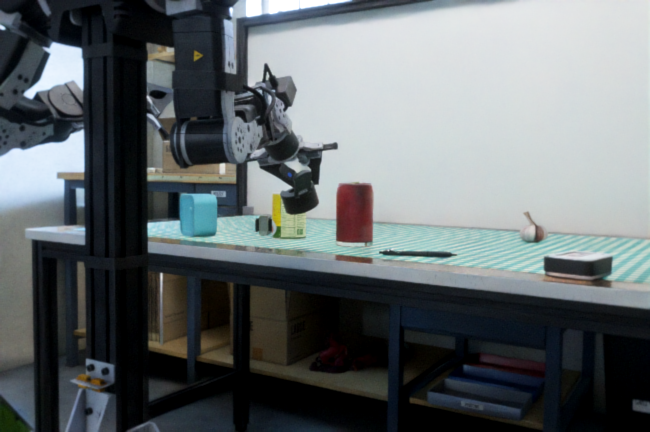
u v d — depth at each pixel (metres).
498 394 2.133
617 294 0.861
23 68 0.939
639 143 1.575
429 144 1.877
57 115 1.012
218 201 2.478
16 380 2.786
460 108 1.820
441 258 1.138
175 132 0.809
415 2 1.869
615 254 1.227
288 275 1.172
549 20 1.676
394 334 2.121
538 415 2.000
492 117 1.771
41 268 1.586
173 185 2.601
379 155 1.969
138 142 0.905
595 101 1.625
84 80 0.882
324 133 2.074
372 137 1.979
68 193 2.930
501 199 1.769
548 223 1.704
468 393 2.182
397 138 1.933
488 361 2.535
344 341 2.846
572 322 0.904
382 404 2.553
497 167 1.771
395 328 2.118
